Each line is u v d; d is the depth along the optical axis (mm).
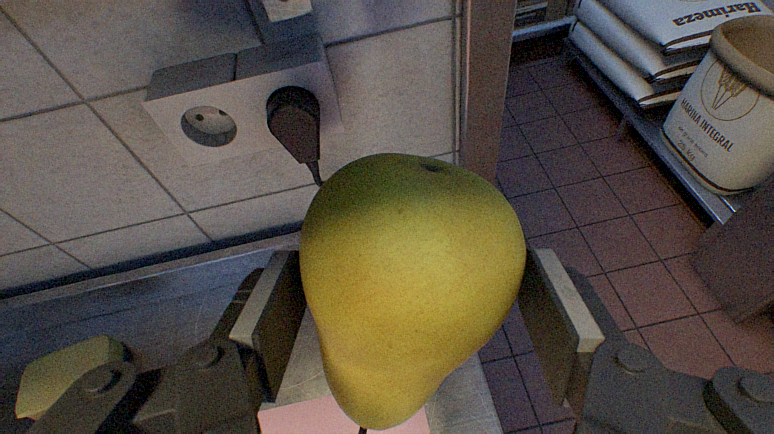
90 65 293
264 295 99
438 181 102
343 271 94
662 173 1592
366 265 91
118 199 401
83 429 68
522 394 1193
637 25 1443
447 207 94
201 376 77
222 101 290
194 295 501
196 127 322
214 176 401
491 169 445
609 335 88
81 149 348
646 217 1486
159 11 274
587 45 1771
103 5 265
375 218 92
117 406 72
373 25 308
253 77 280
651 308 1289
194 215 439
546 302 98
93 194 390
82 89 306
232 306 102
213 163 387
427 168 113
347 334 100
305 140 305
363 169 105
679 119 1366
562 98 1929
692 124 1313
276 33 300
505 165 1729
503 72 346
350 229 94
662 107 1586
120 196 398
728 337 1208
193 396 73
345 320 98
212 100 288
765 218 1048
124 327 487
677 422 71
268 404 411
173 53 298
